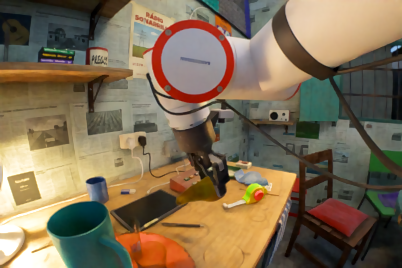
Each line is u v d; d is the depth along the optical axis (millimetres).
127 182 767
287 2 116
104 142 706
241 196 640
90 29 579
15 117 414
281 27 119
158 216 504
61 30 492
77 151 610
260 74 170
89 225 267
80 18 539
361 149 1289
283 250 1129
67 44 523
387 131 1110
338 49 95
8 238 272
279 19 119
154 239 397
